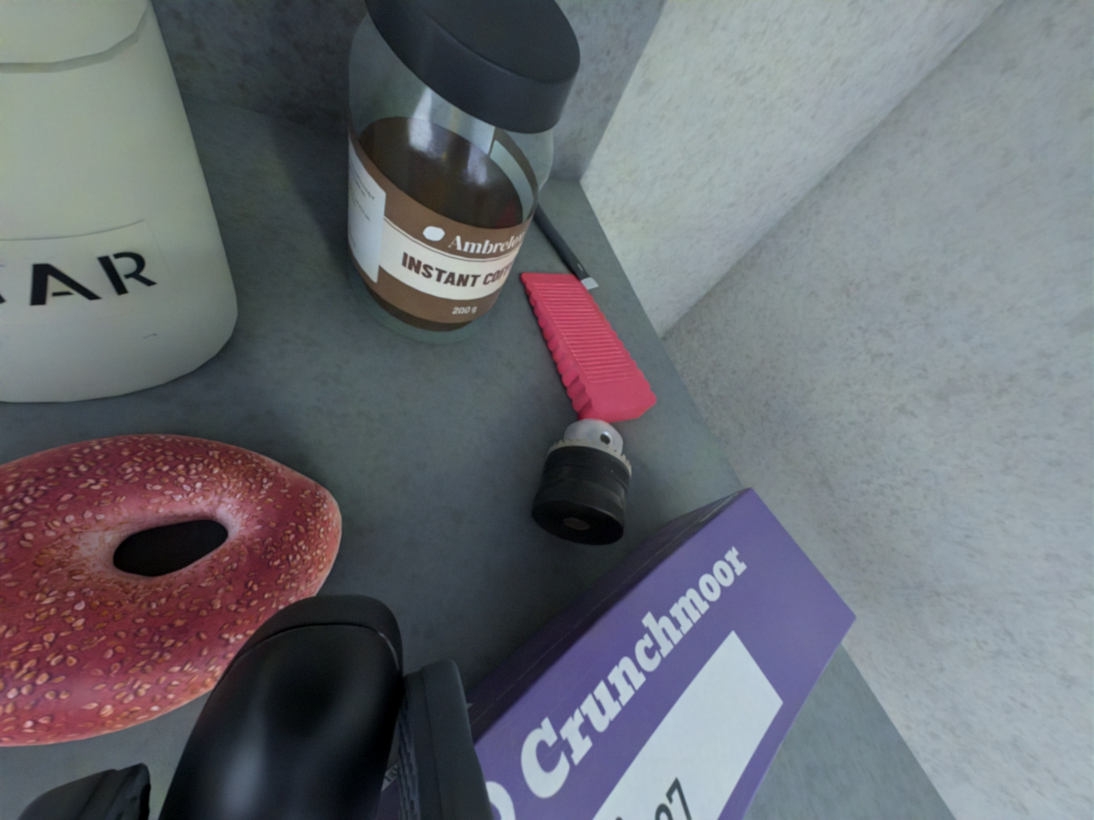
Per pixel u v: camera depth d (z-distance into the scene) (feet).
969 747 1.834
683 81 1.242
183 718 0.509
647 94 1.228
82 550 0.487
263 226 0.815
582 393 0.882
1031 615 1.625
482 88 0.506
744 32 1.208
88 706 0.438
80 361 0.546
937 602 1.799
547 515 0.703
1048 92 1.451
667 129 1.346
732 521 0.678
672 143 1.396
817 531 2.079
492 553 0.704
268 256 0.791
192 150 0.517
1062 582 1.559
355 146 0.615
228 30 0.829
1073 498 1.506
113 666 0.444
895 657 1.947
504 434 0.816
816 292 1.928
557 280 1.072
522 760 0.431
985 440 1.615
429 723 0.299
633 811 0.452
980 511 1.657
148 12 0.429
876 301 1.776
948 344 1.644
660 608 0.559
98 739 0.487
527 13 0.567
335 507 0.601
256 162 0.873
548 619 0.694
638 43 1.078
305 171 0.911
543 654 0.531
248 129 0.900
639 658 0.519
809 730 0.800
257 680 0.273
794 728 0.789
